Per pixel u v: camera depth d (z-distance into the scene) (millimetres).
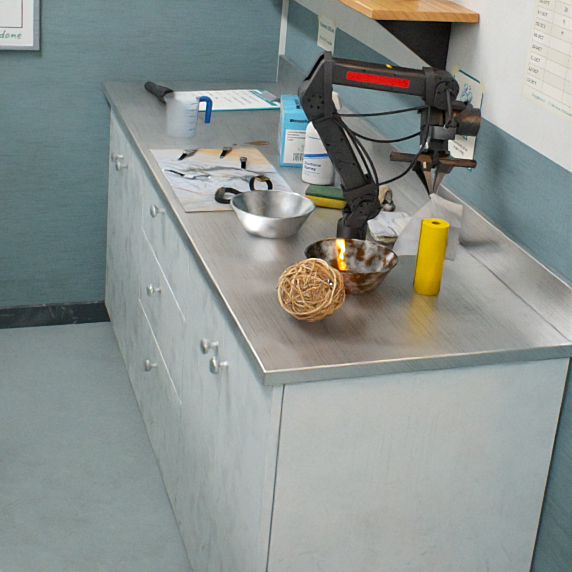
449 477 2008
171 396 2622
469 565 2103
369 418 1897
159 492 2861
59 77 3416
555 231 2061
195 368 2363
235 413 2045
